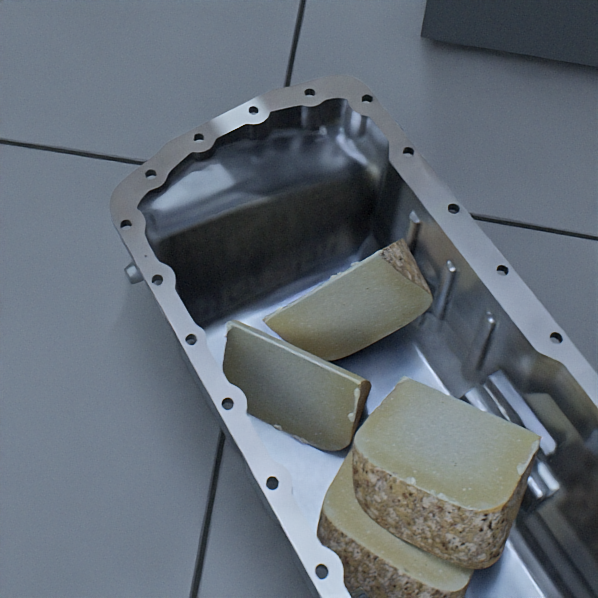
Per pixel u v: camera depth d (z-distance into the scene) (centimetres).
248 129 88.2
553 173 98.8
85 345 91.2
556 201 97.2
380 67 105.8
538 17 99.9
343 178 89.3
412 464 75.5
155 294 79.6
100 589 81.1
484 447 77.7
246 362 82.8
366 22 109.0
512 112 102.5
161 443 86.6
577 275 93.3
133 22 110.0
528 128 101.5
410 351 89.4
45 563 82.2
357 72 105.6
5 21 110.6
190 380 89.3
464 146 100.6
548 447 79.3
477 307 81.9
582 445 77.9
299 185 87.7
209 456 85.9
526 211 96.7
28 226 97.6
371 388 87.8
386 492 75.1
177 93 105.0
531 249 94.7
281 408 84.3
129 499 84.4
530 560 80.5
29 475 85.7
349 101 88.4
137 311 92.7
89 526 83.5
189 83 105.6
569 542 78.1
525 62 105.6
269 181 86.9
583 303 91.9
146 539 82.8
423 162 85.0
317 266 93.1
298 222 89.5
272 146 89.2
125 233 82.4
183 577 81.3
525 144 100.5
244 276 90.3
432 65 105.8
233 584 81.0
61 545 82.8
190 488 84.7
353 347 87.4
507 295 78.8
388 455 76.1
